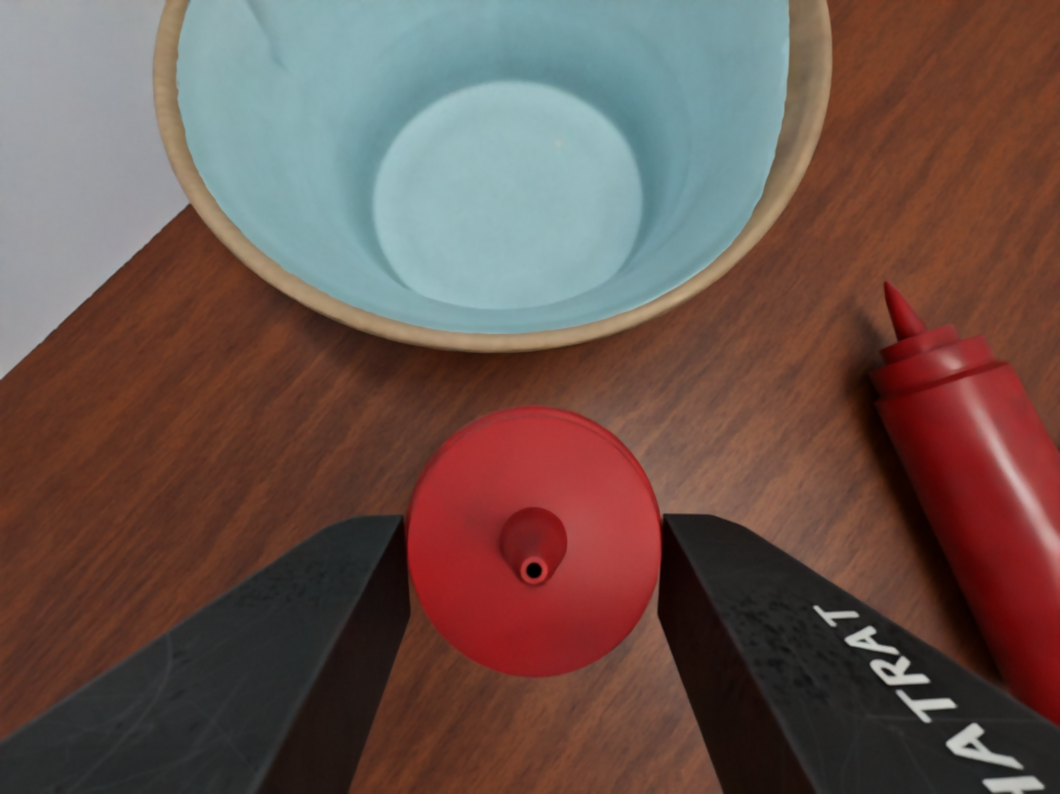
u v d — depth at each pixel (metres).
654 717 0.240
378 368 0.277
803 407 0.268
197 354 0.281
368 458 0.267
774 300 0.280
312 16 0.215
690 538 0.094
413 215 0.276
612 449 0.090
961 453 0.216
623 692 0.242
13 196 0.229
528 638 0.084
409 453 0.267
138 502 0.265
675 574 0.095
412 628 0.250
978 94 0.304
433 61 0.267
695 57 0.215
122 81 0.233
